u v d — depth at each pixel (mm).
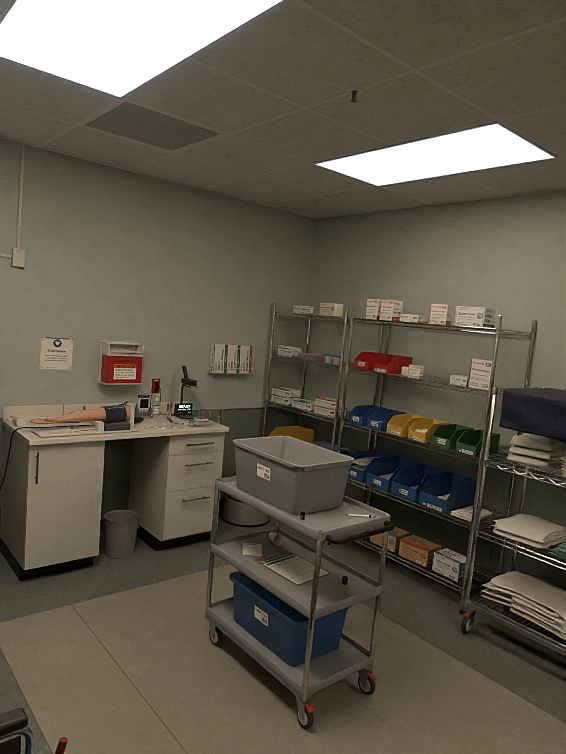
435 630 3254
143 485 4129
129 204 4015
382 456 4472
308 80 2225
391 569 4036
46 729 2227
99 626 2983
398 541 3960
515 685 2796
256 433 5069
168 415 4199
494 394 3133
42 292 3714
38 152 3579
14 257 3540
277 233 4910
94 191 3842
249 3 1699
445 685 2748
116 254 4004
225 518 4662
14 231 3553
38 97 2679
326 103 2442
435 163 3132
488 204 3845
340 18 1750
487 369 3396
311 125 2735
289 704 2510
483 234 3873
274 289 4975
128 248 4055
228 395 4810
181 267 4353
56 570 3528
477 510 3214
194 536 4180
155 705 2424
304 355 4680
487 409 3345
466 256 3975
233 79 2282
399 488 3877
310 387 5228
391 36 1829
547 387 3529
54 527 3390
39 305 3713
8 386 3658
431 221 4203
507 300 3737
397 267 4449
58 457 3348
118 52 2110
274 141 3033
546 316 3535
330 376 5025
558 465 3194
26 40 2074
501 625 3378
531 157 2875
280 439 3032
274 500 2596
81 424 3736
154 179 4110
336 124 2690
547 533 3076
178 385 4480
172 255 4289
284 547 2978
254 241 4764
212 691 2550
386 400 4530
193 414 4608
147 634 2951
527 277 3631
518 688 2773
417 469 4103
